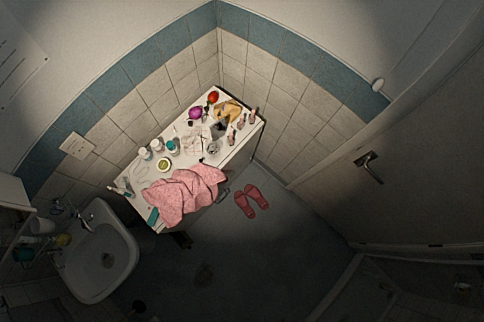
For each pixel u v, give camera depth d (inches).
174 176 36.15
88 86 21.36
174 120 43.12
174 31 25.67
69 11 13.27
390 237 35.11
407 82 14.17
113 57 21.59
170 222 33.58
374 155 25.72
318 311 48.09
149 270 61.19
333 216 54.23
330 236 59.77
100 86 22.95
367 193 33.63
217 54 37.65
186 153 38.08
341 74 21.18
